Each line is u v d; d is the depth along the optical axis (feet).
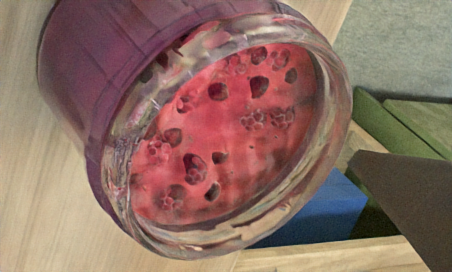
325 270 3.814
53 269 0.822
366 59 5.423
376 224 5.332
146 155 0.590
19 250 0.782
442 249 0.245
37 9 0.646
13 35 0.648
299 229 4.667
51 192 0.763
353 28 5.183
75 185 0.775
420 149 5.049
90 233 0.822
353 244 3.875
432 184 0.272
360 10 5.123
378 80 5.618
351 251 3.843
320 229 4.783
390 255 4.071
